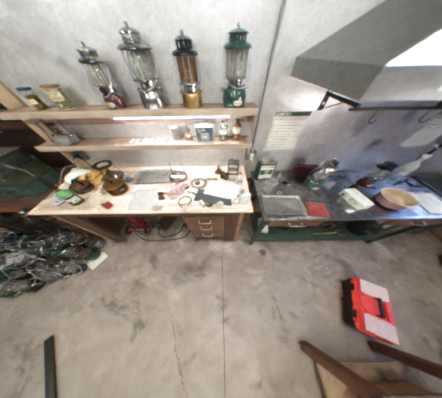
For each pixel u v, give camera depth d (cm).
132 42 66.3
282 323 131.3
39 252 140.2
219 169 136.8
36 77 86.5
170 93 94.0
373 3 64.4
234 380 109.1
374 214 113.5
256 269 163.8
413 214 112.9
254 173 146.2
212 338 125.2
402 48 37.7
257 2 64.1
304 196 128.4
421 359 91.0
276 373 111.2
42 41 73.9
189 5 64.7
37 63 81.2
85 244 172.8
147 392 105.9
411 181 140.3
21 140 132.2
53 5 64.5
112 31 71.1
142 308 140.5
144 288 152.4
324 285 151.7
